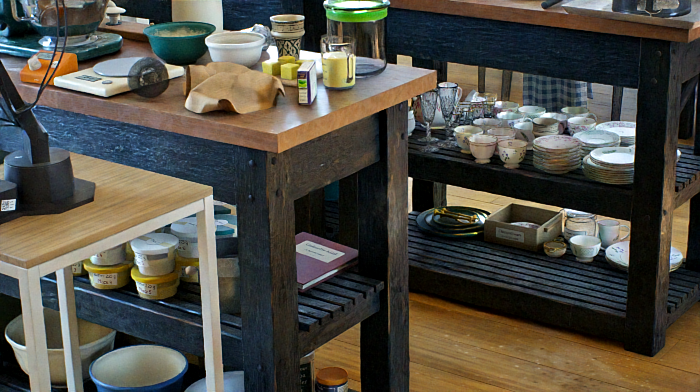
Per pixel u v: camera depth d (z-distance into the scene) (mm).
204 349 2751
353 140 2960
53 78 2983
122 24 3477
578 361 3770
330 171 2909
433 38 3929
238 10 4332
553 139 3917
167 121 2769
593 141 3984
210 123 2700
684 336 3907
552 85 4333
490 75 6792
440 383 3662
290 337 2861
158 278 3042
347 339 3933
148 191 2620
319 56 3197
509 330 3969
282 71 2951
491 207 4966
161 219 2543
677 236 4654
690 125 5698
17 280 3274
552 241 4272
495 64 3832
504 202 5014
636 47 3566
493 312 4091
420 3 3860
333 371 3338
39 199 2536
